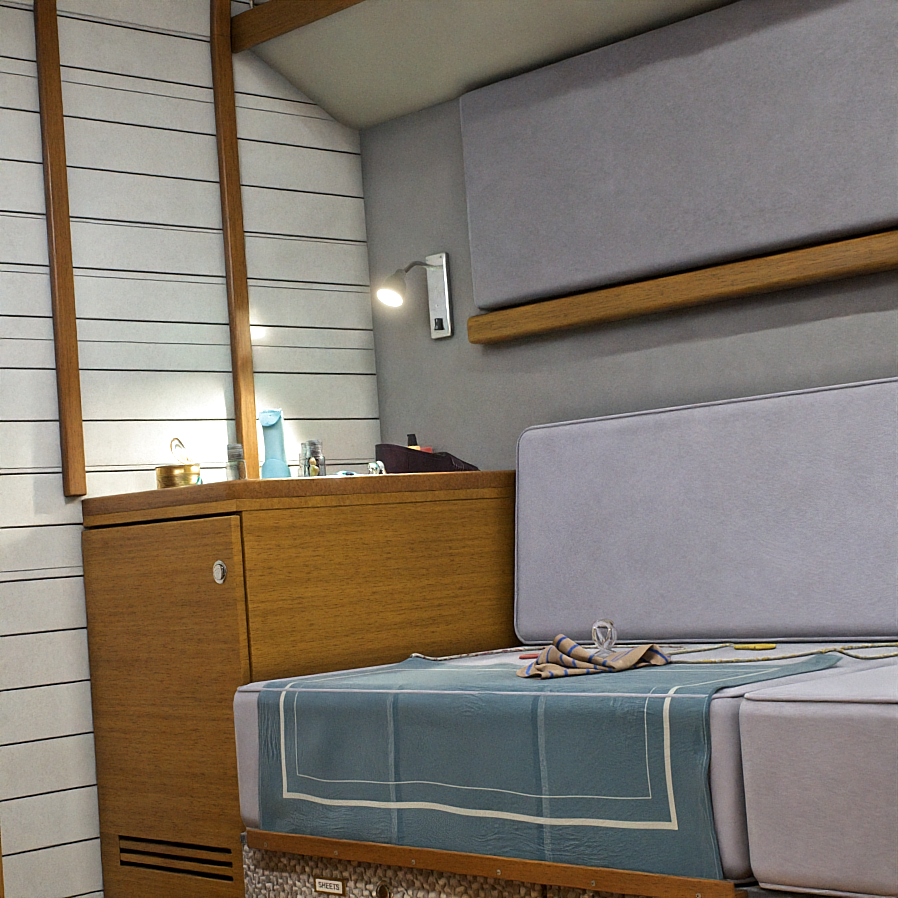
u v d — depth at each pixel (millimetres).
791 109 2898
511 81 3363
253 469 3455
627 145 3155
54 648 3141
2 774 3050
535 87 3316
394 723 2526
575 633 3148
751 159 2959
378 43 3416
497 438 3468
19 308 3151
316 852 2631
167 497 3010
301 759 2678
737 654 2675
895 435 2709
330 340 3645
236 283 3465
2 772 3050
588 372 3293
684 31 3060
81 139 3271
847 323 2886
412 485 3143
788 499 2841
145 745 3057
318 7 3324
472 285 3510
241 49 3505
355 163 3735
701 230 3040
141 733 3065
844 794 1986
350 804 2595
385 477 3101
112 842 3138
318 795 2648
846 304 2886
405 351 3655
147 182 3365
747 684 2181
